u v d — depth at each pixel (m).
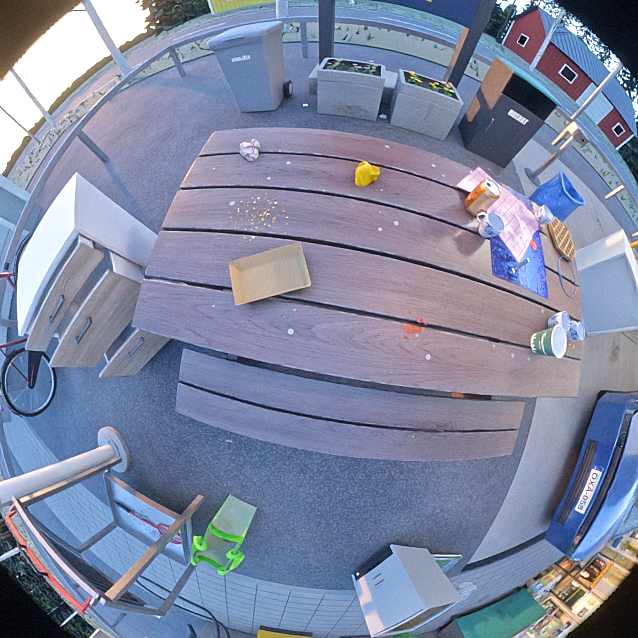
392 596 0.575
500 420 0.705
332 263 0.488
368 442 0.711
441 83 0.987
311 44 1.777
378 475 1.085
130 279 0.644
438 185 0.518
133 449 1.096
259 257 0.462
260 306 0.477
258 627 0.785
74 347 0.577
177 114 1.511
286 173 0.523
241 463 1.100
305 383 0.739
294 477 1.090
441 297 0.477
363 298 0.477
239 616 0.822
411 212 0.518
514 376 0.449
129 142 1.491
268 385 0.739
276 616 0.845
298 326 0.471
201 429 1.126
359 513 1.050
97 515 0.964
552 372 0.446
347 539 1.020
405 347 0.464
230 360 0.756
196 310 0.478
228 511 1.051
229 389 0.738
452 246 0.493
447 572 0.913
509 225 0.497
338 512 1.054
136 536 0.765
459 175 0.526
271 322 0.473
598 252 0.775
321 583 0.947
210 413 0.727
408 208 0.507
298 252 0.475
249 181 0.521
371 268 0.486
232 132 0.555
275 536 1.026
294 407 0.729
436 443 0.703
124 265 0.683
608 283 0.738
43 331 0.440
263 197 0.513
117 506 0.825
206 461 1.099
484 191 0.408
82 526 0.899
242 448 1.113
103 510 0.984
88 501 0.984
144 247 0.897
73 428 1.096
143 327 0.475
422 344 0.464
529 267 0.486
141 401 1.143
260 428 0.720
